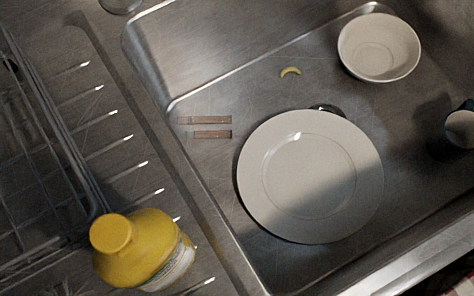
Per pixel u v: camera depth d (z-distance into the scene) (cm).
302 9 92.1
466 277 66.1
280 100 96.1
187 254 52.1
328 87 97.0
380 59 98.1
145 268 40.4
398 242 73.2
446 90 96.4
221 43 87.5
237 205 89.2
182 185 61.6
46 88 66.9
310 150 92.0
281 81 97.5
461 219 59.7
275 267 85.4
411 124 94.1
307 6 92.1
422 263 57.9
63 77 67.4
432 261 57.9
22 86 67.0
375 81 90.5
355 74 91.1
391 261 58.2
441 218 72.0
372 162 89.6
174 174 62.2
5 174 62.8
